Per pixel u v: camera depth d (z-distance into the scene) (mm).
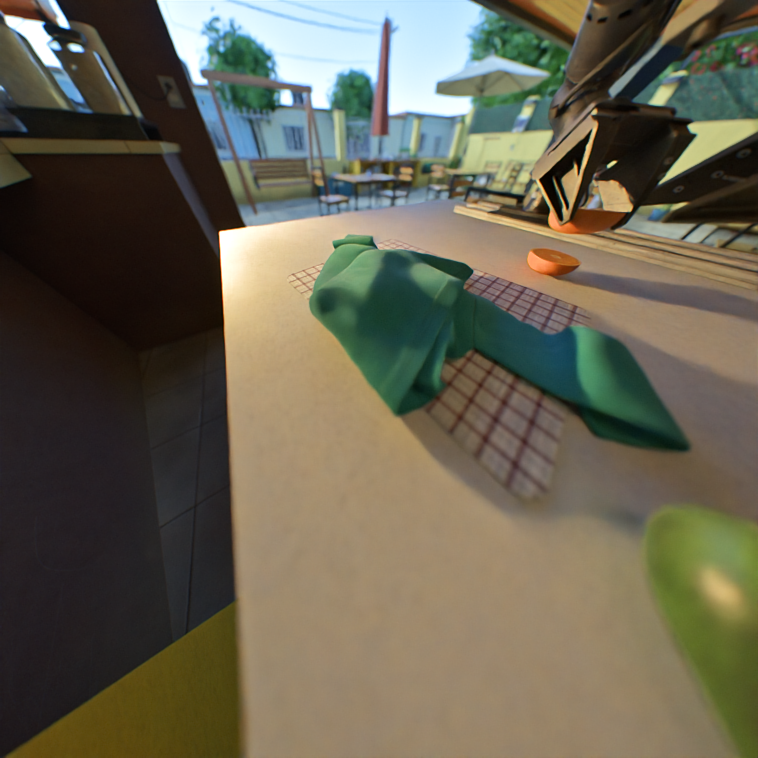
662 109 205
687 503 117
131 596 504
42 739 162
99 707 195
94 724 187
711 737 70
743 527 79
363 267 253
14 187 717
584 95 234
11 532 395
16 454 469
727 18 161
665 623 87
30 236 796
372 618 88
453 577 97
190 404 1014
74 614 404
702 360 199
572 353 171
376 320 199
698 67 3564
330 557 101
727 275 315
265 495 119
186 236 1049
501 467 129
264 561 100
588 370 158
